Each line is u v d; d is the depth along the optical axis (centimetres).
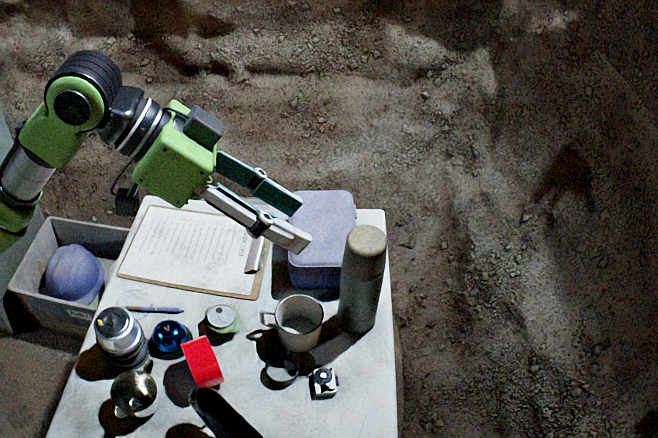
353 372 76.9
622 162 105.6
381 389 73.1
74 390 72.1
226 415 64.9
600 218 106.8
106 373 76.3
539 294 112.0
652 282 76.8
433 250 165.4
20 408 119.4
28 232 163.7
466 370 117.3
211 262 101.7
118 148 46.9
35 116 46.0
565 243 114.5
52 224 171.7
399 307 156.8
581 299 97.4
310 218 102.1
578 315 94.7
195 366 71.5
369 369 77.1
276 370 78.1
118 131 45.8
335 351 81.3
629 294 83.1
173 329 81.9
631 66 106.0
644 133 96.8
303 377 76.6
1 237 50.0
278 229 48.3
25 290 148.6
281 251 104.7
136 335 77.3
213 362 72.4
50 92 44.4
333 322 87.3
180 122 48.7
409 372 133.5
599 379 76.9
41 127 45.7
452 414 108.5
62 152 46.6
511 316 116.7
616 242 96.4
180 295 94.1
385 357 79.1
